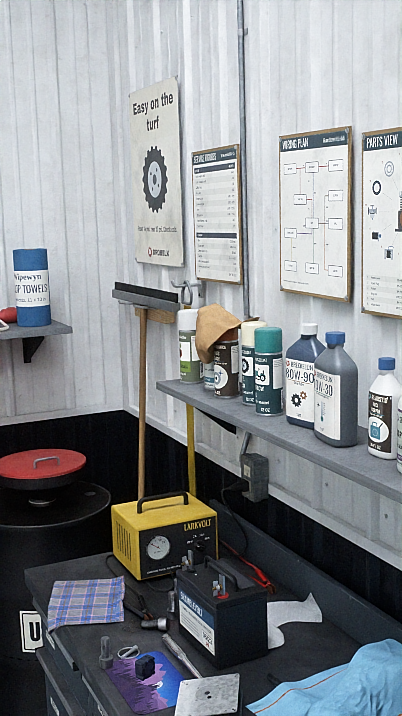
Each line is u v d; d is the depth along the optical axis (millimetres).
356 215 1818
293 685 1720
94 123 3069
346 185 1802
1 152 2961
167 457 2912
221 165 2319
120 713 1658
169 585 2223
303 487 2136
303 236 1977
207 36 2371
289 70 2004
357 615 1896
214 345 2142
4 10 2896
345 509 1973
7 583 2698
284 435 1787
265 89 2095
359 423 1888
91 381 3225
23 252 2815
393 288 1693
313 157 1906
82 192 3106
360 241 1818
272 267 2169
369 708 1550
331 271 1886
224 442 2532
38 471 2725
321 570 2054
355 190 1811
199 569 1943
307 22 1882
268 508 2282
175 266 2682
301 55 1951
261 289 2234
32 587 2271
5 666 2761
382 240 1709
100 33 3031
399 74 1642
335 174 1835
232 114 2283
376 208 1717
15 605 2703
